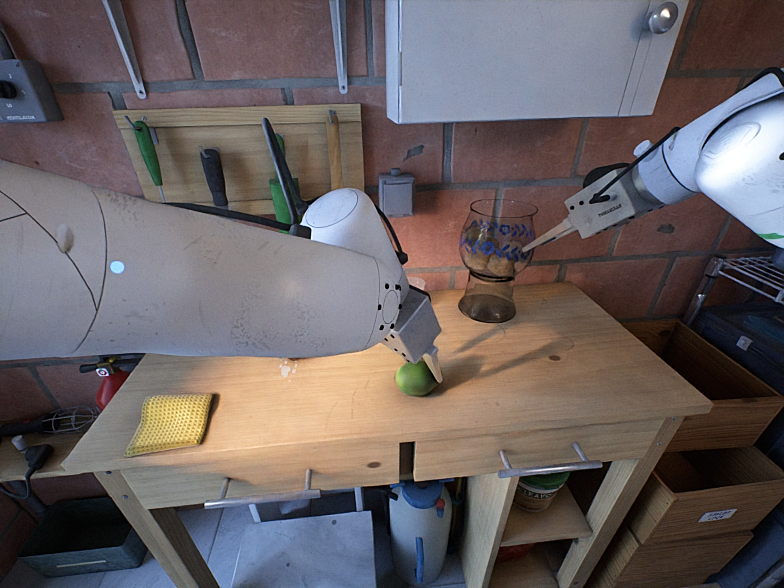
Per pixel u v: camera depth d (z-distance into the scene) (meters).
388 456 0.566
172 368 0.657
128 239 0.157
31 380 0.920
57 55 0.594
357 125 0.674
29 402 0.956
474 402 0.571
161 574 1.098
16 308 0.128
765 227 0.323
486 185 0.776
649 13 0.481
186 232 0.182
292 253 0.203
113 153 0.674
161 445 0.505
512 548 0.966
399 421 0.542
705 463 0.924
